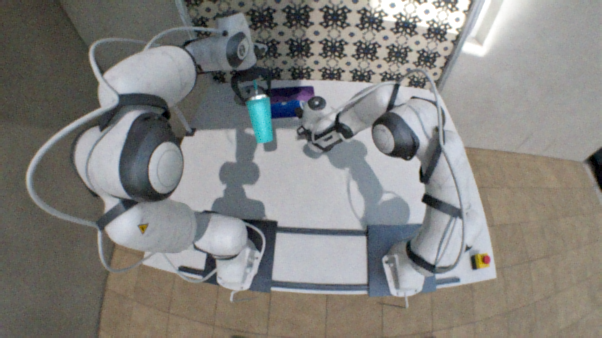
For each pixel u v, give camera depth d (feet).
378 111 1.646
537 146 5.637
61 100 3.060
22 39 1.661
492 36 3.013
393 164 3.378
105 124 0.681
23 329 1.543
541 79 3.389
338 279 2.545
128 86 0.694
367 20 3.225
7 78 1.593
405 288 2.178
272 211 3.055
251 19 3.337
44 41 2.194
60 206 3.217
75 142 0.697
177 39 3.785
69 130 0.495
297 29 3.514
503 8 2.423
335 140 2.258
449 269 1.026
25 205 2.272
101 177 0.670
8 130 1.826
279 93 4.353
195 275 2.588
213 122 4.022
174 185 0.854
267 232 2.813
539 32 2.463
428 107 1.433
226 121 4.011
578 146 4.994
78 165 0.692
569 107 3.706
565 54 2.529
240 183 3.304
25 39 1.729
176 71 0.920
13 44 1.503
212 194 3.221
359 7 3.028
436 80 4.115
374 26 3.308
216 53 1.497
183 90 1.033
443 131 1.265
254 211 3.062
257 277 2.511
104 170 0.657
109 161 0.651
